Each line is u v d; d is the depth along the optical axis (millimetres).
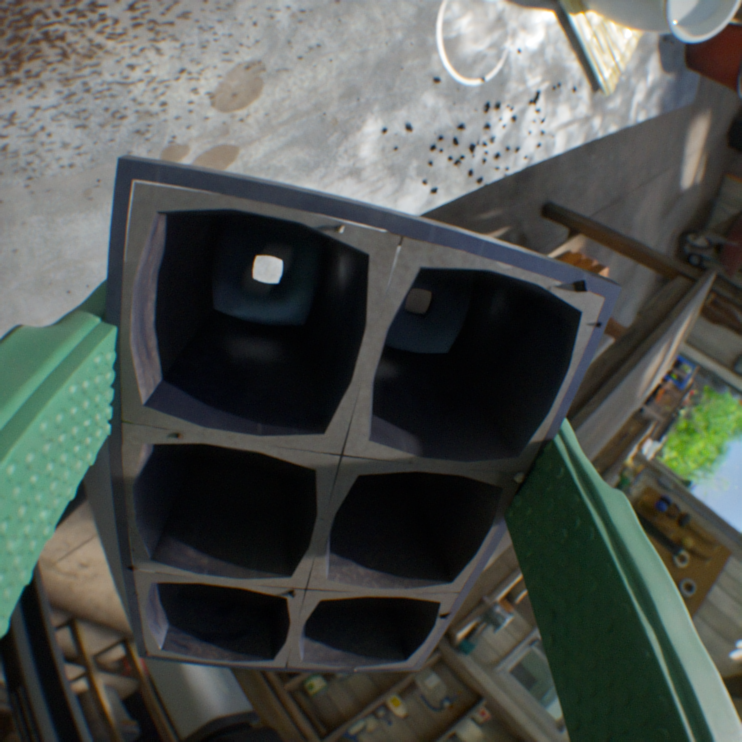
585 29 254
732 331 3900
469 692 2223
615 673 57
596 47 272
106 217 158
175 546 98
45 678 557
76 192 144
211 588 134
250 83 164
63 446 55
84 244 157
